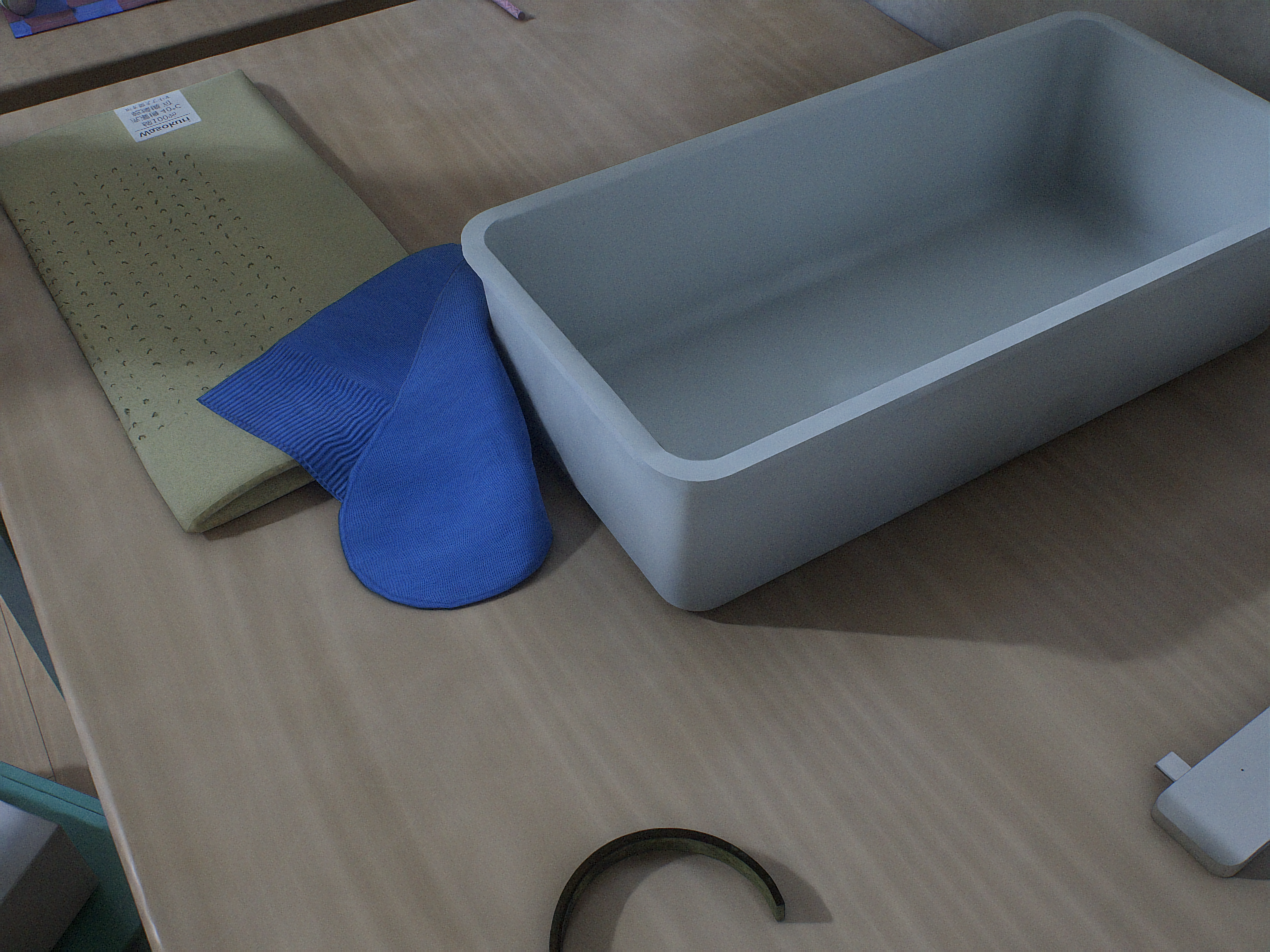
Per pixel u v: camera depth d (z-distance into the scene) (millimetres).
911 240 522
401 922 329
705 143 444
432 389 434
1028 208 538
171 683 381
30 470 443
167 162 562
